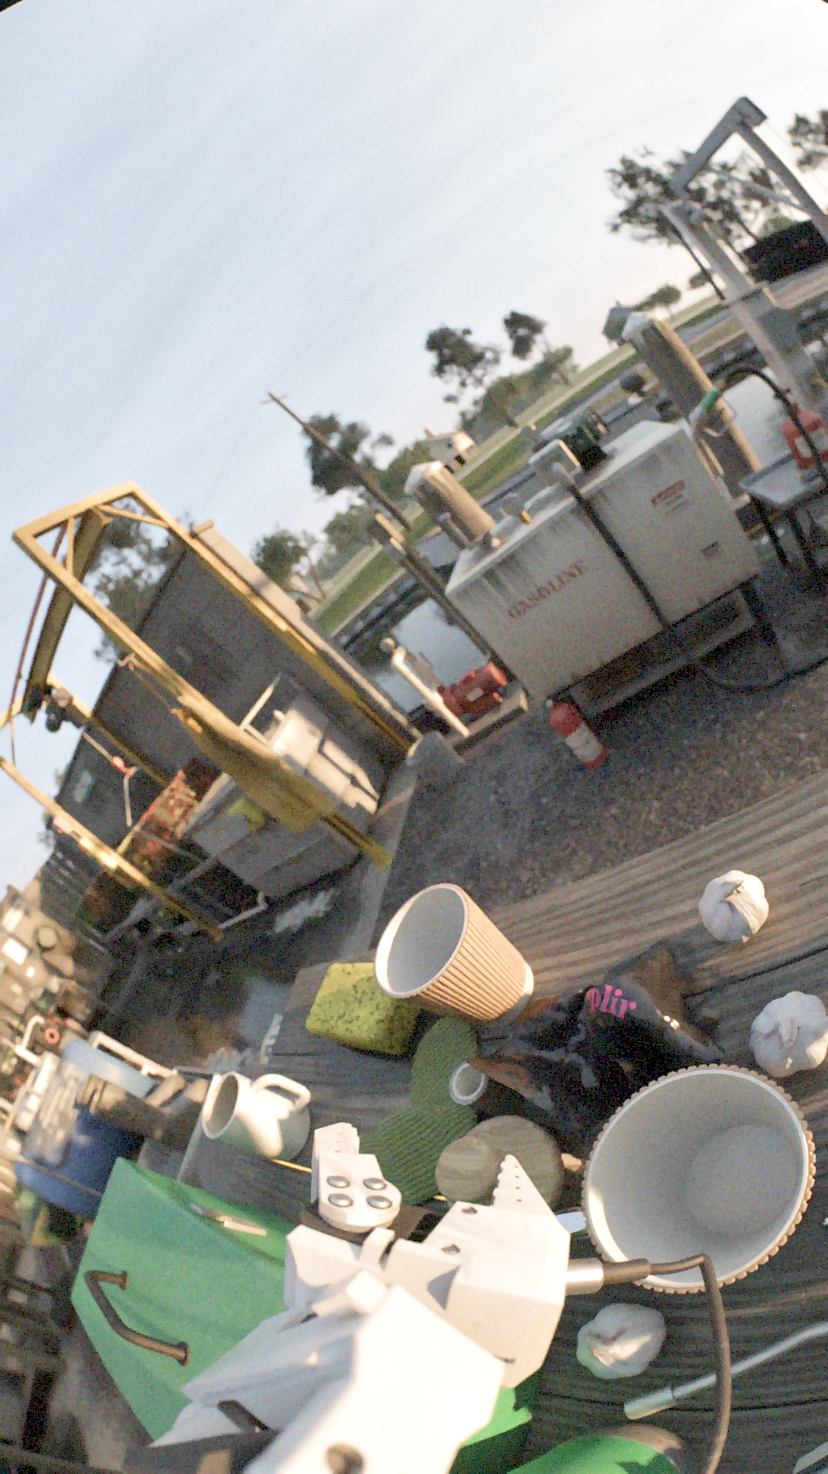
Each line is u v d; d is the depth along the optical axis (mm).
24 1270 1928
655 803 1519
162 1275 186
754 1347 88
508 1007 375
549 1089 274
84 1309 183
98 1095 1179
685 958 314
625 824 1562
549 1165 239
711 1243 145
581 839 1672
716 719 1531
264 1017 2362
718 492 1221
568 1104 263
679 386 1757
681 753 1566
